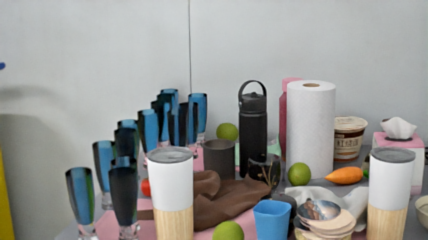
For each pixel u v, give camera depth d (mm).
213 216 1216
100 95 1837
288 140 1491
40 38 1815
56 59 1826
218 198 1348
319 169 1474
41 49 1825
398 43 1666
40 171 1947
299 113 1441
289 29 1700
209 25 1729
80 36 1794
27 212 2003
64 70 1832
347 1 1655
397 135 1388
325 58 1708
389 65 1687
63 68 1831
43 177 1951
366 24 1665
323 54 1705
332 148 1494
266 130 1457
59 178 1942
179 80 1787
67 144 1901
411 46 1663
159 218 1098
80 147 1897
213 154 1409
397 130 1389
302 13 1682
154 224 1218
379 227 1106
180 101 1804
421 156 1341
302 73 1729
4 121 1917
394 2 1637
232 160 1432
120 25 1766
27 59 1841
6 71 1865
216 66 1759
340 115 1670
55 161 1926
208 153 1415
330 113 1453
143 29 1759
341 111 1743
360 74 1706
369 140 1754
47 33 1807
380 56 1684
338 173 1413
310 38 1698
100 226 1199
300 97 1429
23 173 1960
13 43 1834
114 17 1762
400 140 1379
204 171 1420
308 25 1689
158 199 1084
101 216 1249
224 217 1227
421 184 1360
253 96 1436
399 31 1657
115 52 1791
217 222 1210
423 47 1659
